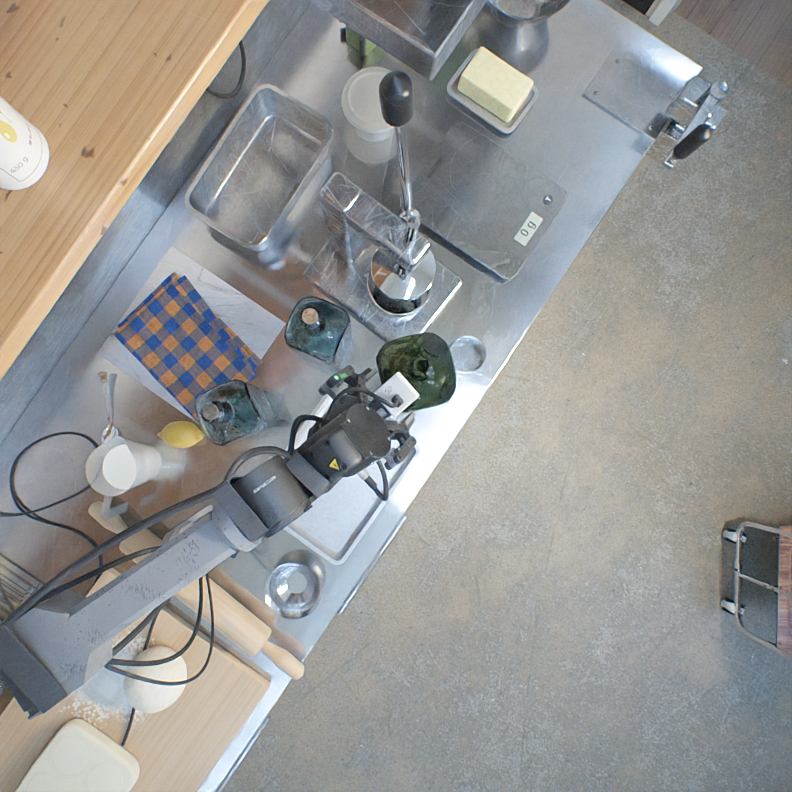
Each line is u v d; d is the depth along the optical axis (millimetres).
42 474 836
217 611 774
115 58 390
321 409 833
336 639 1710
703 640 1707
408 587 1716
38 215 385
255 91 794
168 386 831
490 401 1740
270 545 831
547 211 831
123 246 814
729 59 1784
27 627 402
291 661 788
